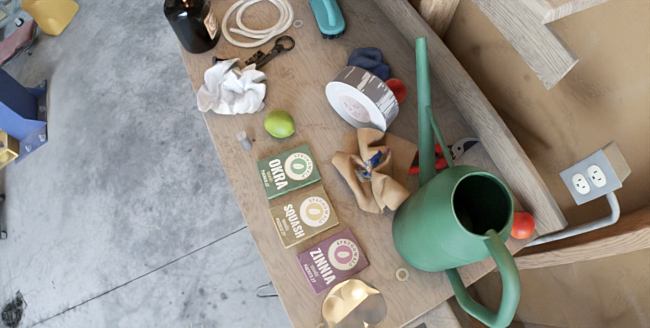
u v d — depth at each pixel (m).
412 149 0.647
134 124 1.697
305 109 0.733
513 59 0.633
